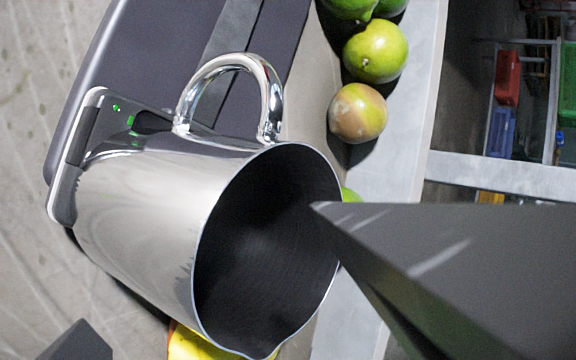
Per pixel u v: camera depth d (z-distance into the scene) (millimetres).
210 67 154
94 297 207
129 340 228
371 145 375
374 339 349
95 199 139
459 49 2732
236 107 255
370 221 52
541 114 6512
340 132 331
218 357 240
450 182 349
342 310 374
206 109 232
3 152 160
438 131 2566
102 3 184
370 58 315
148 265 113
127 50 191
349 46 325
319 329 388
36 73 166
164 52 208
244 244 184
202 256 193
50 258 185
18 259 171
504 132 2783
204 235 202
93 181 144
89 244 148
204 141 130
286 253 169
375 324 350
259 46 261
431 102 353
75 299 198
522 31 5028
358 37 319
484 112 3521
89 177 148
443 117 2610
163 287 110
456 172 346
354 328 363
